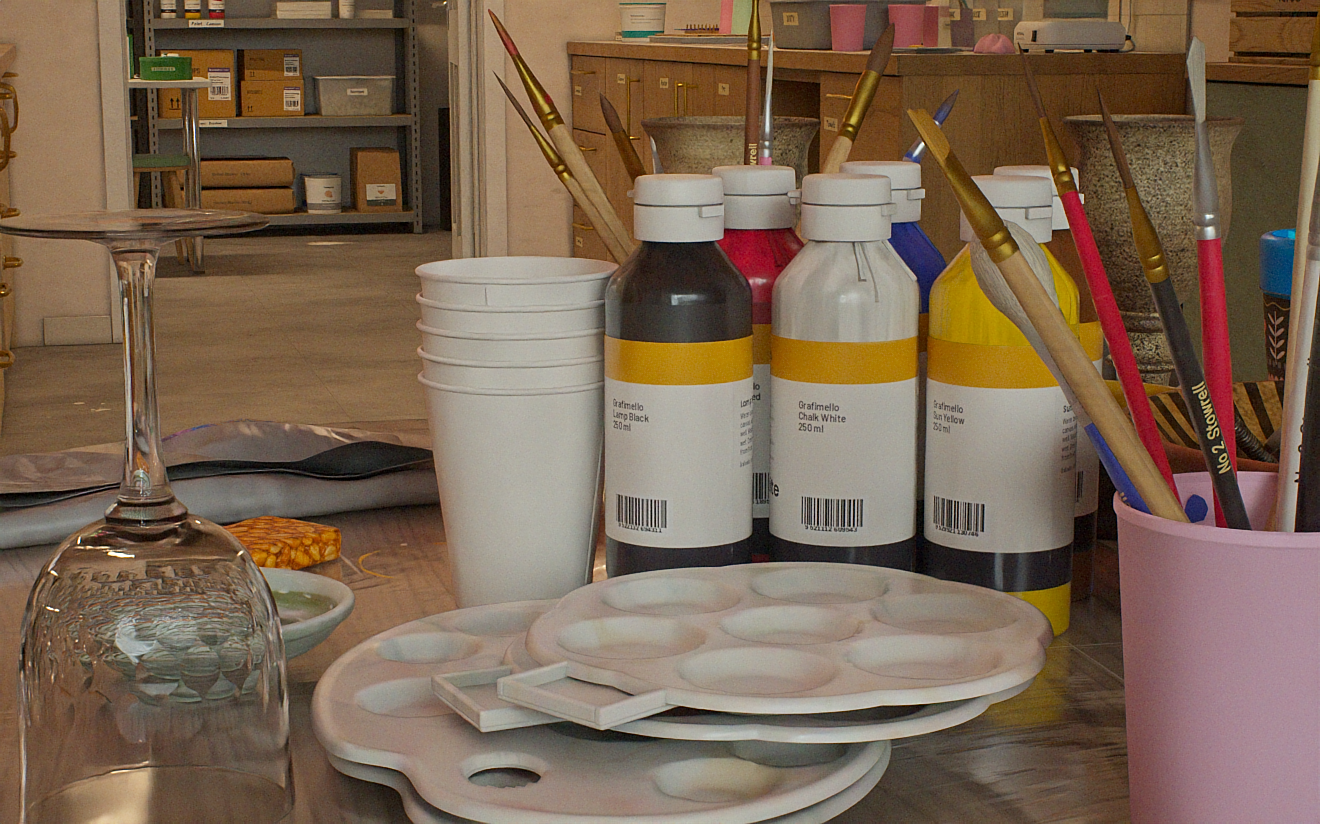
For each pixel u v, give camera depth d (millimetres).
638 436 800
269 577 812
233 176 10202
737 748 641
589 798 592
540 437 822
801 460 805
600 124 6796
